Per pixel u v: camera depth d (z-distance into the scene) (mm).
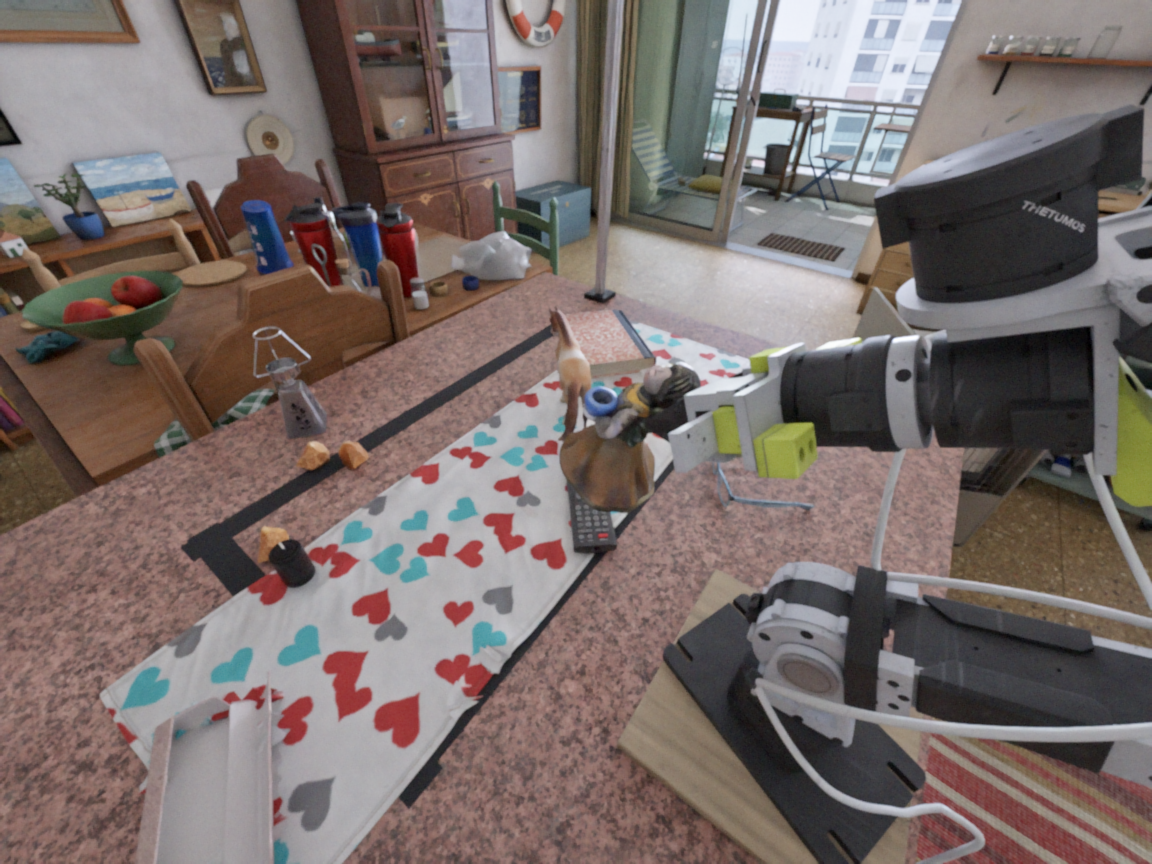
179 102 2053
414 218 2713
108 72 1859
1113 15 2226
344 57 2209
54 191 1870
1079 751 262
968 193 169
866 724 443
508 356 978
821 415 252
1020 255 172
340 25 2127
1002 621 311
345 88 2310
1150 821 1056
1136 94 2297
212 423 860
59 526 625
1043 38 2382
